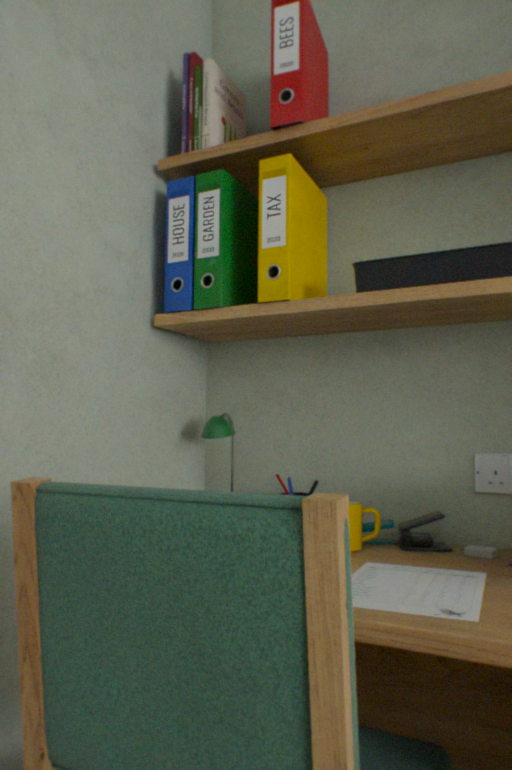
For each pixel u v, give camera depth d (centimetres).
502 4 134.9
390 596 86.7
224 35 169.7
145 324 139.7
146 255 140.8
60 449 114.6
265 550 57.0
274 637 56.9
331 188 150.6
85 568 67.5
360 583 94.3
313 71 134.5
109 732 67.1
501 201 131.5
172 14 153.9
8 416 104.0
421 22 143.3
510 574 101.9
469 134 123.9
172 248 137.3
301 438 148.8
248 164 138.5
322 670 54.7
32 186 110.5
